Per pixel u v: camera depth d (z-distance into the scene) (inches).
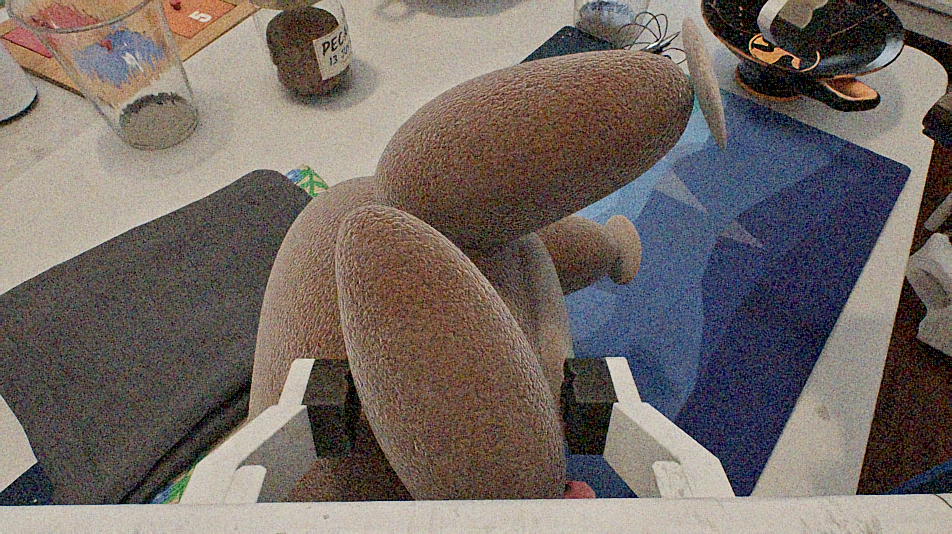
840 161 18.39
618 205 17.32
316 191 15.93
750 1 20.62
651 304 15.35
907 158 18.66
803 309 15.27
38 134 21.55
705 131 19.17
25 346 13.43
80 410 12.71
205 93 20.44
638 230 16.78
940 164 59.86
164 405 12.29
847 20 19.87
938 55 70.41
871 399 13.99
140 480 11.41
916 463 42.44
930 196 57.37
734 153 18.58
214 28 24.80
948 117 5.69
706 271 15.96
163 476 11.50
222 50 21.86
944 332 44.73
